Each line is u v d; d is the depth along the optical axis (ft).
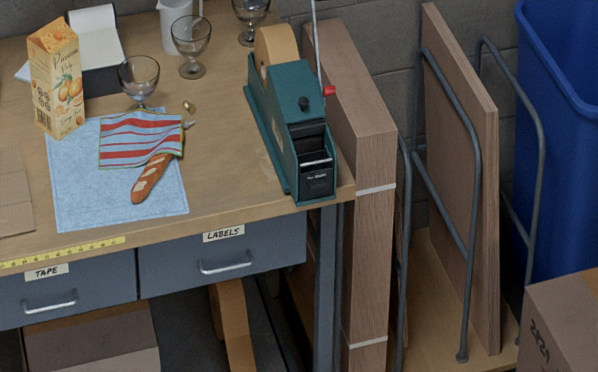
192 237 10.661
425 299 13.855
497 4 13.591
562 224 13.223
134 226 10.351
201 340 13.160
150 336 12.144
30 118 11.263
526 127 13.707
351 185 10.736
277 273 14.314
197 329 13.263
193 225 10.451
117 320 12.182
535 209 12.661
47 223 10.359
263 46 10.980
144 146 11.007
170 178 10.740
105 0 12.269
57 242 10.212
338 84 12.137
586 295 11.417
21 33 12.160
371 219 12.065
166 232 10.405
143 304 12.280
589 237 13.111
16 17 12.073
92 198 10.558
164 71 11.747
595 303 11.352
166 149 10.831
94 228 10.328
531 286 11.482
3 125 11.193
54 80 10.785
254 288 13.673
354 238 12.103
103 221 10.374
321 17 13.039
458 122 12.724
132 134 11.075
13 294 10.396
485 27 13.675
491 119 11.956
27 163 10.855
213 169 10.836
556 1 13.631
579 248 13.166
